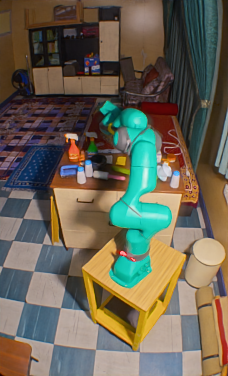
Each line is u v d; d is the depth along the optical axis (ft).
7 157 11.102
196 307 5.756
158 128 10.312
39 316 5.533
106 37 14.556
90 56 15.975
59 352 4.838
